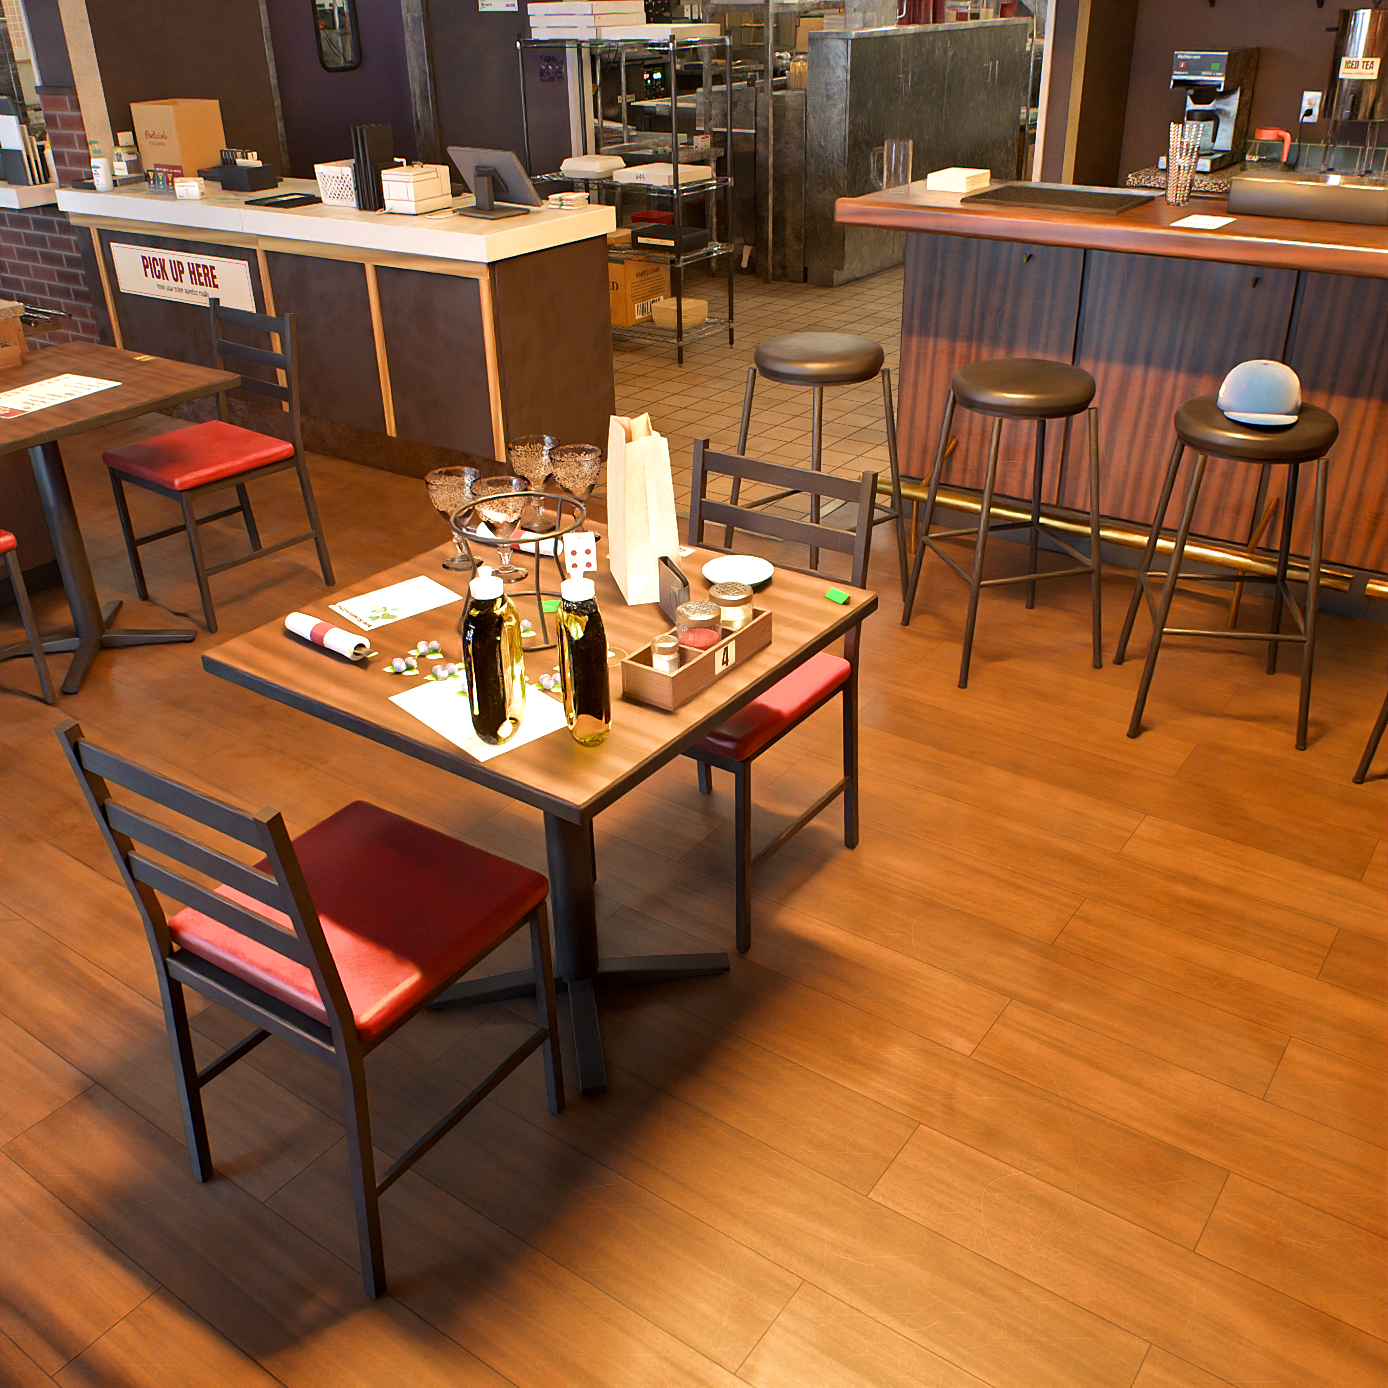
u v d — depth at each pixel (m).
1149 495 3.965
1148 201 3.629
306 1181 2.067
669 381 6.055
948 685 3.451
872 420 5.473
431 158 7.160
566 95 6.563
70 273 6.031
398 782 3.091
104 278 5.606
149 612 3.956
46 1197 2.046
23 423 3.114
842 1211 1.998
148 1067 2.291
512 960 2.525
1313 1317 1.818
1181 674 3.478
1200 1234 1.944
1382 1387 1.724
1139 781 3.029
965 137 8.471
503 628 1.717
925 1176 2.052
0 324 3.741
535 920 1.984
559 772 1.697
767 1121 2.159
